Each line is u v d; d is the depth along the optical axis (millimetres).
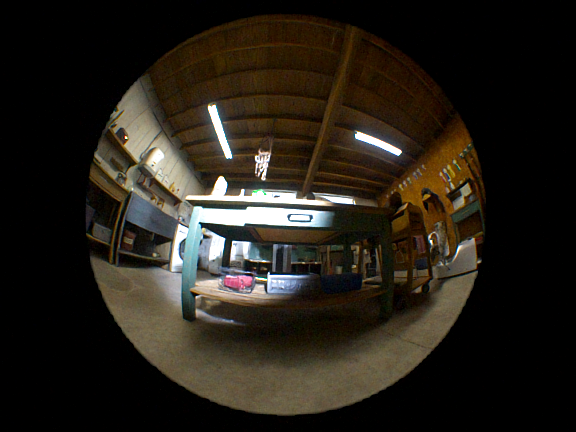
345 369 168
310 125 1783
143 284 488
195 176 2689
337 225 669
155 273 915
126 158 610
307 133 1951
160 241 1464
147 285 522
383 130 1512
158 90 547
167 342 151
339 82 774
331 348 332
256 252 2713
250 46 445
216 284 745
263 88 1165
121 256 619
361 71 683
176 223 1563
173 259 1408
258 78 1000
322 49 475
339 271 2299
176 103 992
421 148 1315
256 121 1728
